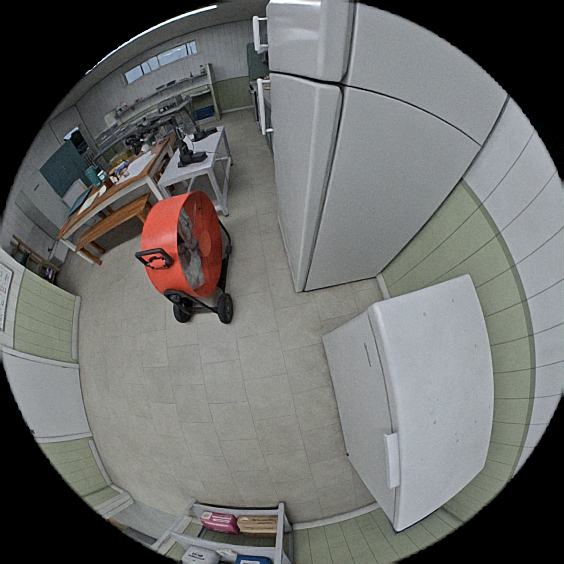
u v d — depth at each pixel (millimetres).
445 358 374
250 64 1650
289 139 493
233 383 1118
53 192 914
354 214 600
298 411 1051
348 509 652
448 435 278
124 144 2275
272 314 1291
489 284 415
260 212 1627
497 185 254
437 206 582
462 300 435
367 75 151
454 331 400
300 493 771
